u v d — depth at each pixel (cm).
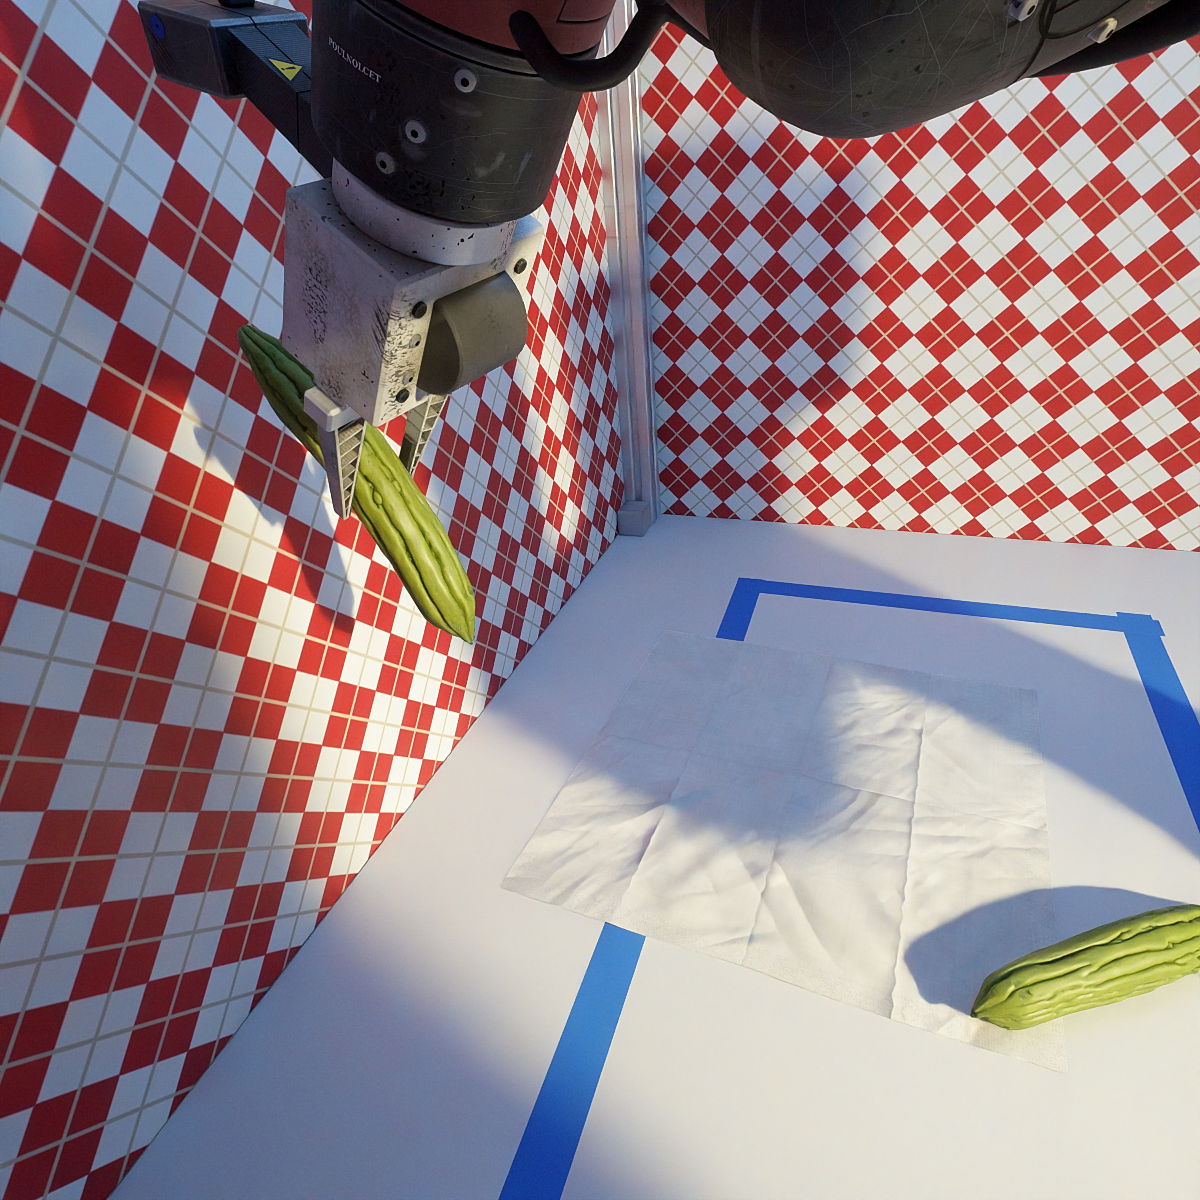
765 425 99.5
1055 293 82.0
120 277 36.2
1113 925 46.1
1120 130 74.0
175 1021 43.8
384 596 57.7
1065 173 76.9
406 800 63.5
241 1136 43.0
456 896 55.6
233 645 44.7
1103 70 72.4
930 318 87.1
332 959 52.0
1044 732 65.5
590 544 96.8
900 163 81.0
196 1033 45.3
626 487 106.4
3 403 32.1
